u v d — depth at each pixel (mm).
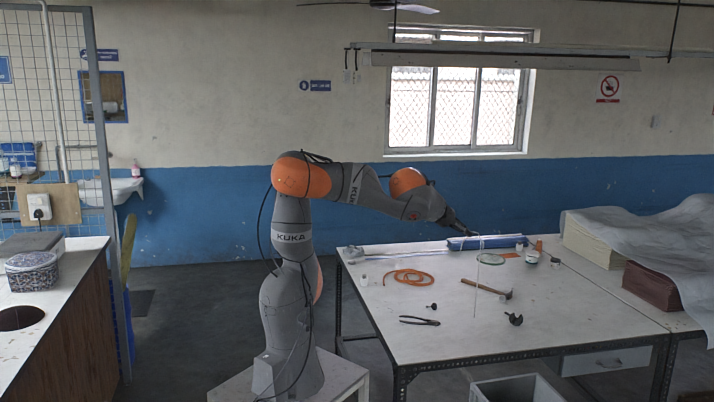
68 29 3944
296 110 4503
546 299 2412
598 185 5435
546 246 3107
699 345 3484
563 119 5133
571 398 2902
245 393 1787
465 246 2998
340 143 4671
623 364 2127
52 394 1856
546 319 2224
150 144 4298
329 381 1864
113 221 2683
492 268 2758
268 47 4313
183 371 3067
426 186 1633
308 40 4373
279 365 1723
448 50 2147
